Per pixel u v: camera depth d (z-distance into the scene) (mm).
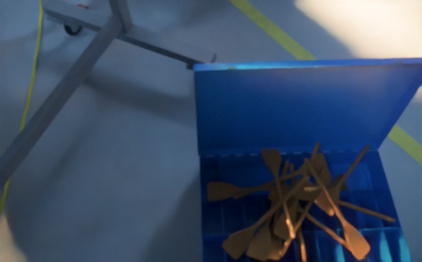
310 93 757
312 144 911
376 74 718
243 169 963
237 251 786
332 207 788
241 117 814
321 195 797
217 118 814
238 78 714
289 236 768
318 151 904
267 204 915
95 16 1056
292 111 803
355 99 777
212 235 805
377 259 835
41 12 1247
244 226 847
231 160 922
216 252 859
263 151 888
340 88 748
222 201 839
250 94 753
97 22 1045
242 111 797
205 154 903
